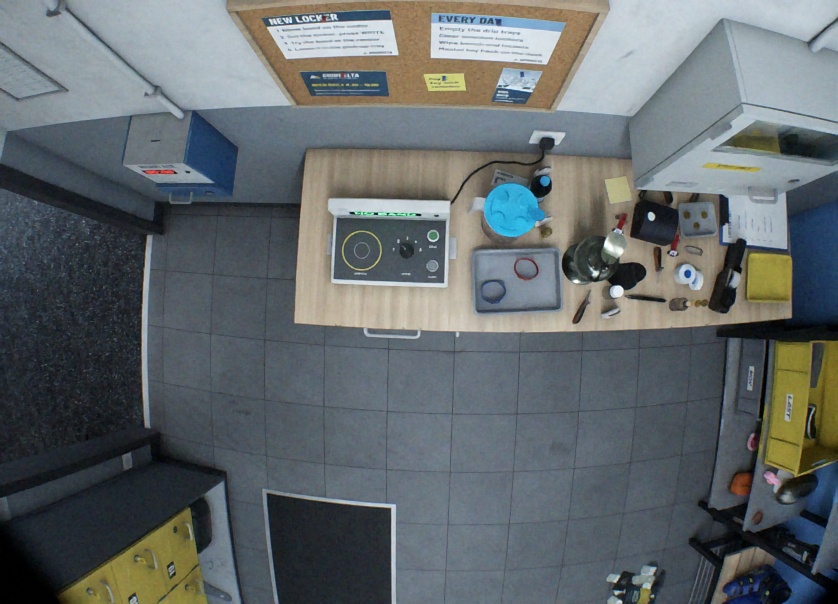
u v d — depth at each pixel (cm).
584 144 134.9
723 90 68.7
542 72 90.1
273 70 90.0
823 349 165.5
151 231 222.8
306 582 200.5
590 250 120.8
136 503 146.2
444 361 223.4
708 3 63.3
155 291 229.1
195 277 230.5
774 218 140.7
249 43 78.8
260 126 126.8
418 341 225.1
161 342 224.3
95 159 152.3
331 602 198.1
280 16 71.7
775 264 137.9
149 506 147.5
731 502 193.0
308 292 138.1
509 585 200.7
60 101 99.0
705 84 74.8
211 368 222.3
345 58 87.0
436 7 70.4
